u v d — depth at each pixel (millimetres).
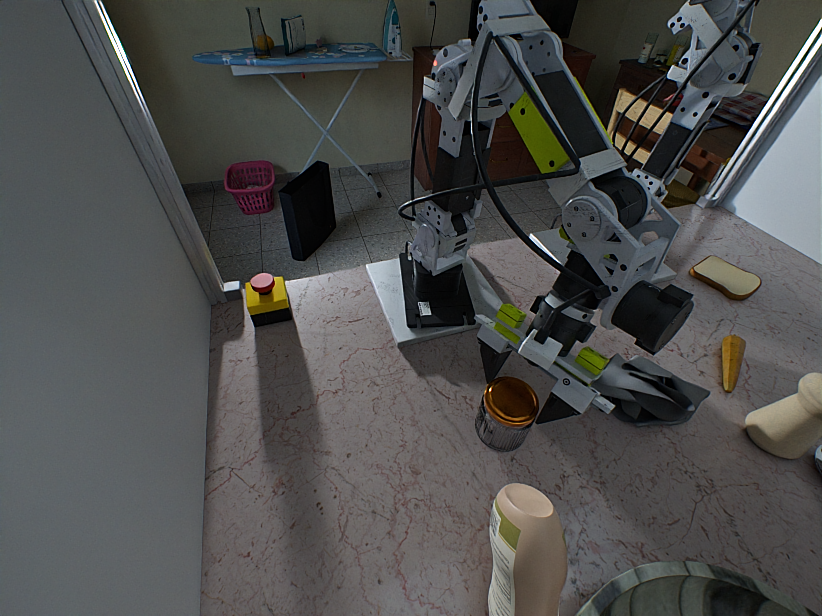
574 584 431
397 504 486
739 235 948
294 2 2120
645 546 460
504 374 632
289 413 572
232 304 731
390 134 2790
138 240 461
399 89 2595
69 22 408
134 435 354
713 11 520
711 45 535
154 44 2070
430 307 703
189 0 1992
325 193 2128
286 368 629
